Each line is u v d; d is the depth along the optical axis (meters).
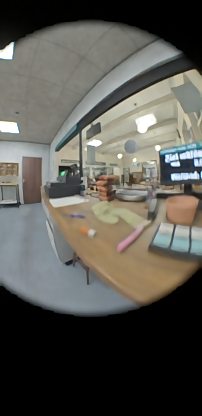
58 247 0.642
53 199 0.701
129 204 0.510
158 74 0.377
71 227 0.290
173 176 0.367
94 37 0.292
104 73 0.837
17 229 1.156
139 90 0.599
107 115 2.855
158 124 2.956
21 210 2.120
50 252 0.823
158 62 0.294
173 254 0.082
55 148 2.751
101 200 0.625
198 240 0.064
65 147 5.904
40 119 1.853
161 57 0.243
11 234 0.945
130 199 0.568
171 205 0.230
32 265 0.513
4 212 1.674
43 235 1.197
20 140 2.777
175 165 0.362
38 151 3.351
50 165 3.368
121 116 2.837
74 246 0.191
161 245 0.121
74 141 5.302
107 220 0.326
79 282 0.416
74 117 1.623
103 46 0.409
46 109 1.545
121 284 0.065
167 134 3.644
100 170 11.996
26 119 1.698
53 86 1.002
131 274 0.082
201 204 0.200
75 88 1.123
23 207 2.396
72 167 1.026
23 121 1.738
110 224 0.299
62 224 0.309
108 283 0.079
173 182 0.362
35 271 0.443
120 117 2.877
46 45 0.307
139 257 0.121
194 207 0.155
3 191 2.260
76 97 1.343
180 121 1.835
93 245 0.191
